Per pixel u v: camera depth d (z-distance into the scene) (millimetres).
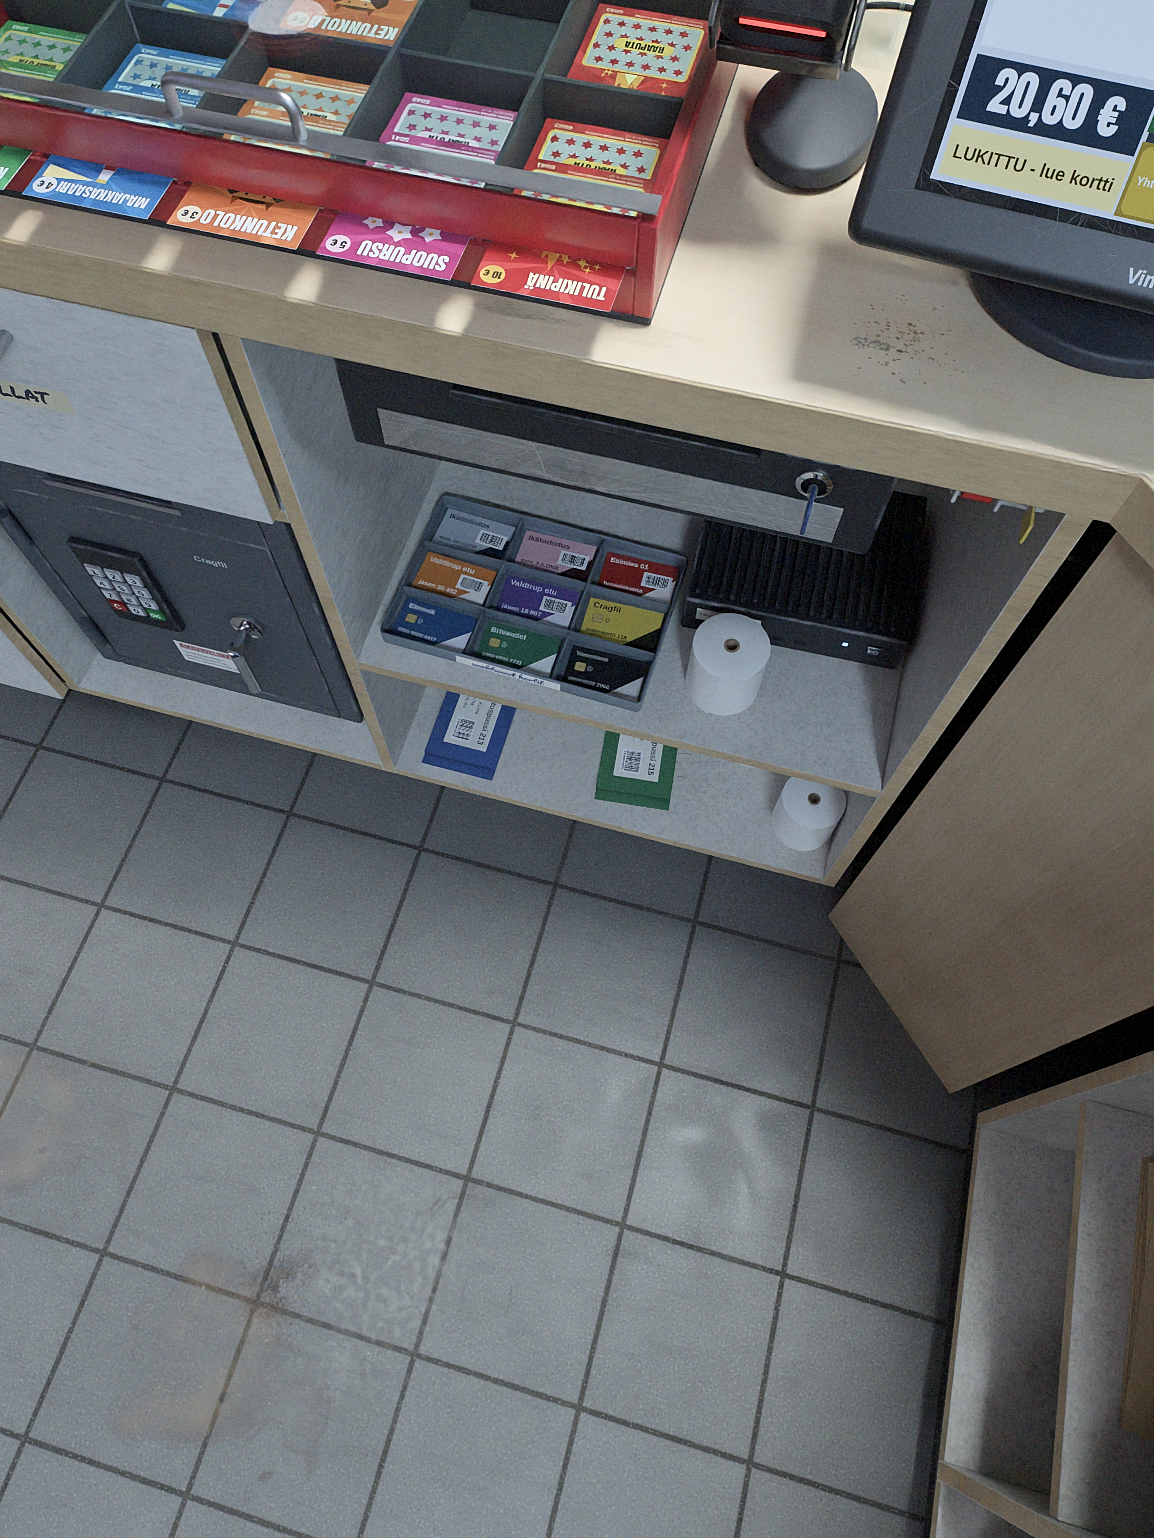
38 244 702
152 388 806
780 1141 1336
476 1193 1311
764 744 1125
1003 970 1086
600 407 691
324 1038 1391
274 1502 1177
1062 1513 864
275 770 1554
